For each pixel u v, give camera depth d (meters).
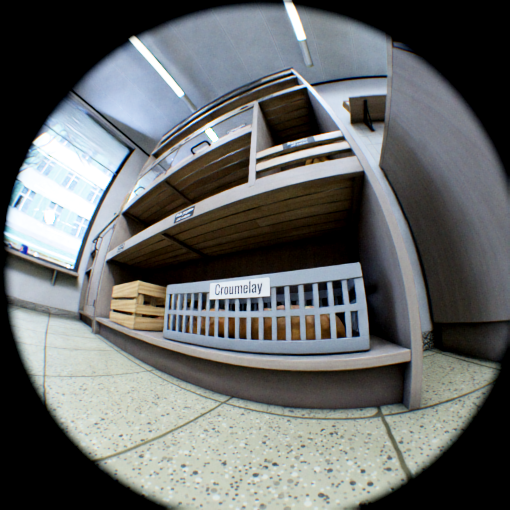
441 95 0.130
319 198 0.439
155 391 0.261
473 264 0.209
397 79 0.229
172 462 0.090
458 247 0.261
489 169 0.107
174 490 0.053
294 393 0.257
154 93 1.117
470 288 0.221
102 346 0.475
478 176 0.142
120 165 1.570
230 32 0.640
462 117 0.113
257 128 0.539
